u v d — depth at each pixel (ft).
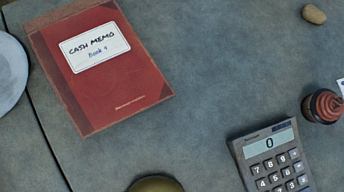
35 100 1.110
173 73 1.238
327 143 1.318
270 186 1.168
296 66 1.363
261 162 1.178
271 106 1.295
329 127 1.337
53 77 1.090
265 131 1.173
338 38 1.459
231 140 1.156
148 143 1.164
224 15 1.341
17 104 1.092
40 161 1.068
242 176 1.162
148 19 1.266
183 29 1.287
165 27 1.273
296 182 1.194
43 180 1.056
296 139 1.226
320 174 1.280
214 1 1.347
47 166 1.070
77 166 1.094
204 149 1.201
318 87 1.366
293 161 1.208
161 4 1.292
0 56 1.106
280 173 1.187
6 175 1.029
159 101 1.151
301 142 1.291
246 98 1.279
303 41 1.402
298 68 1.363
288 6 1.430
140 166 1.140
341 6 1.516
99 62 1.135
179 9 1.303
